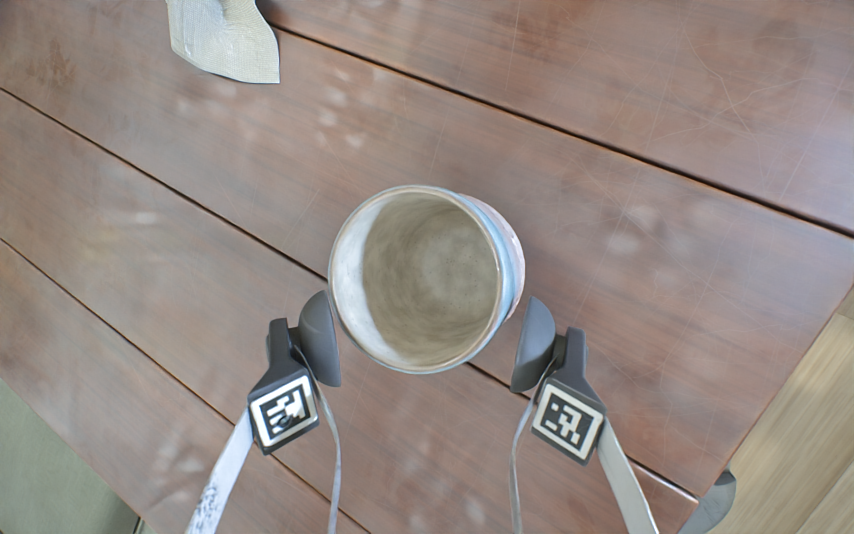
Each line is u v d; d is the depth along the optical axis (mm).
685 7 198
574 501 229
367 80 261
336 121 271
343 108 269
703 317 202
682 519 210
